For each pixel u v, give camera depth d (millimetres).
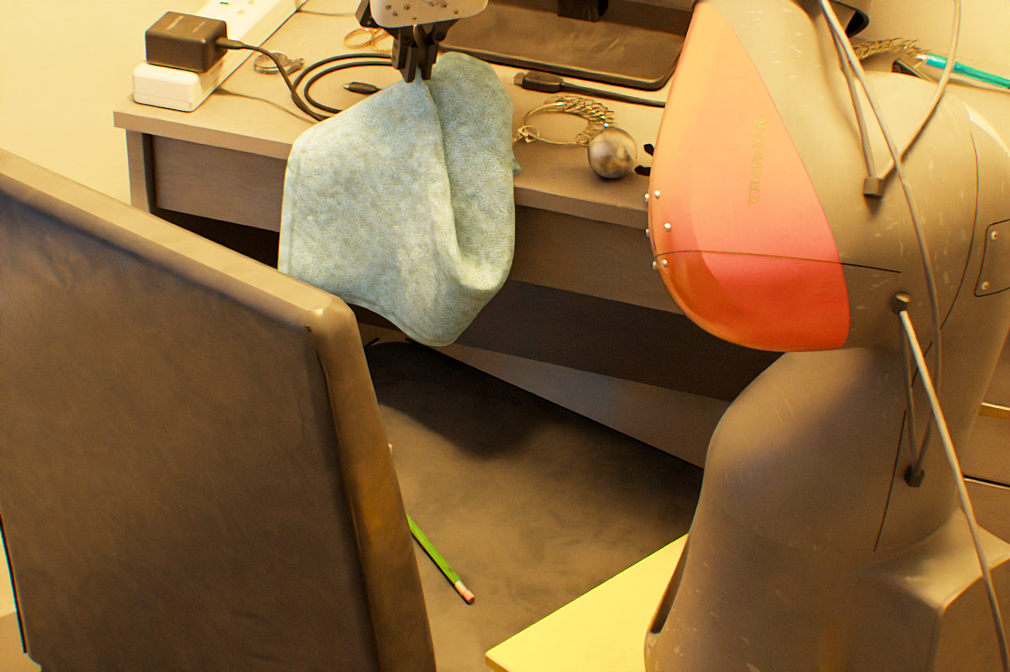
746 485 1699
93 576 2095
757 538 1701
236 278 1746
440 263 2216
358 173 2247
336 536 1821
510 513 2260
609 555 2212
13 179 1861
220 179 2347
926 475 1673
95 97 2566
